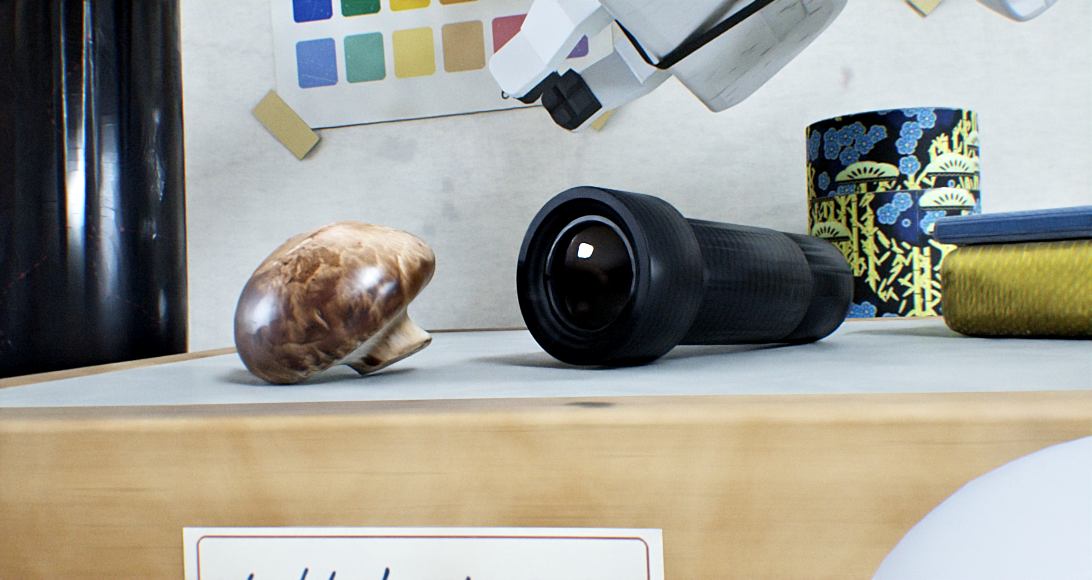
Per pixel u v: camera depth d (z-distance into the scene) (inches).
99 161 16.24
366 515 6.26
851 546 5.78
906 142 17.95
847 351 10.04
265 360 8.34
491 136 24.26
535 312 9.32
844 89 22.62
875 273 18.14
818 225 19.07
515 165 24.15
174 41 17.64
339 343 8.20
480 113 24.31
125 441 6.53
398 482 6.22
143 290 16.72
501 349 12.15
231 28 25.60
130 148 16.59
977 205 18.51
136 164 16.67
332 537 6.28
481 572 6.12
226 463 6.41
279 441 6.35
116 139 16.42
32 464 6.64
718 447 5.90
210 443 6.43
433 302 24.59
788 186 22.88
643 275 8.43
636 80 16.34
